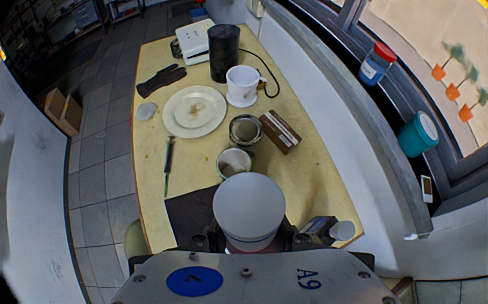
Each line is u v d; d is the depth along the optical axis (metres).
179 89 0.610
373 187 0.407
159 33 1.994
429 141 0.233
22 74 1.194
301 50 0.532
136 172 0.462
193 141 0.528
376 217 0.408
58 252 0.572
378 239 0.404
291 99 0.642
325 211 0.480
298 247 0.093
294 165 0.532
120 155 1.212
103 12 1.797
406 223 0.306
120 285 0.774
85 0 1.210
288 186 0.502
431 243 0.229
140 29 2.060
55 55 1.824
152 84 0.590
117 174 1.143
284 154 0.544
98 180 1.089
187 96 0.586
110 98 1.438
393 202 0.345
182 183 0.470
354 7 0.353
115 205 1.040
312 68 0.516
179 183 0.469
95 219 0.952
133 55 1.752
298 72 0.595
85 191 1.022
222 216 0.093
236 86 0.514
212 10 1.599
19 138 0.432
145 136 0.515
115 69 1.627
